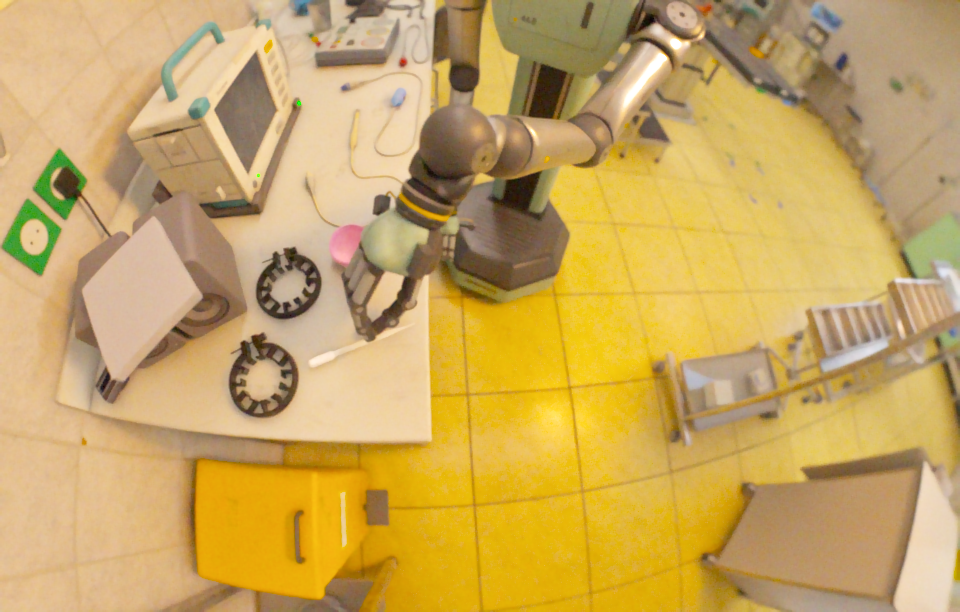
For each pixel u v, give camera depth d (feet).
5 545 0.433
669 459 4.110
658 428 4.289
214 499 1.814
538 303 4.961
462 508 3.697
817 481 2.696
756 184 7.053
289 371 1.345
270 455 3.390
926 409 4.647
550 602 3.237
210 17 1.907
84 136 1.060
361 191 1.844
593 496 3.851
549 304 4.970
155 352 1.247
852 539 1.689
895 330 2.371
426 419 1.364
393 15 2.994
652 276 5.375
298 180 1.851
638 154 6.770
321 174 1.882
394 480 3.768
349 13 3.006
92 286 0.870
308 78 2.347
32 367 0.811
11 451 0.606
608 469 4.013
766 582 2.364
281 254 1.602
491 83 7.393
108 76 1.111
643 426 4.290
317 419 1.314
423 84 2.364
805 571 1.931
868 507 1.757
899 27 5.324
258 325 1.458
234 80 1.331
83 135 1.051
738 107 8.982
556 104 3.066
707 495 3.880
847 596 1.309
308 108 2.162
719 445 4.210
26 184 0.745
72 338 1.064
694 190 6.505
